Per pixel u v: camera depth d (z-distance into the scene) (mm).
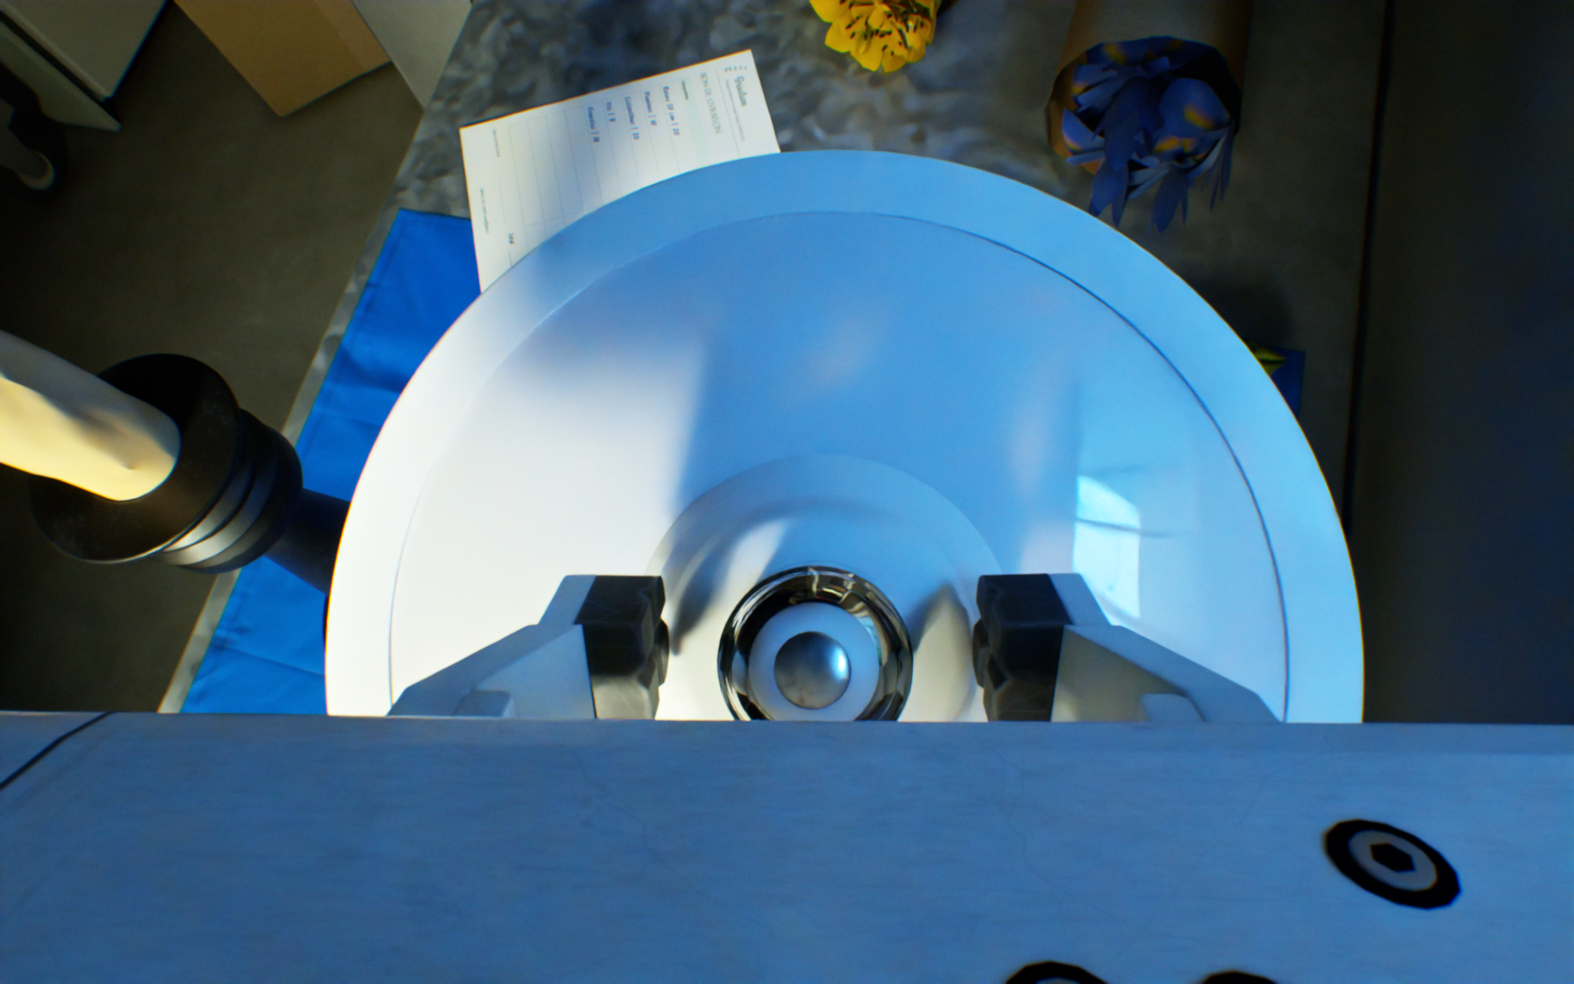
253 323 1636
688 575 142
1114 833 68
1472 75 457
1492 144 423
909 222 159
